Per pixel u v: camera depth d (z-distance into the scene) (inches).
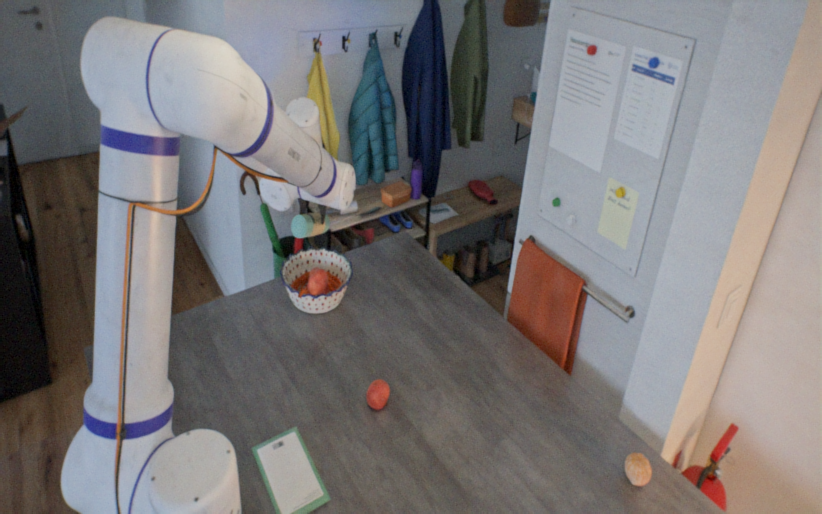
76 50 179.82
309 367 63.66
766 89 45.40
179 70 31.95
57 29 174.69
